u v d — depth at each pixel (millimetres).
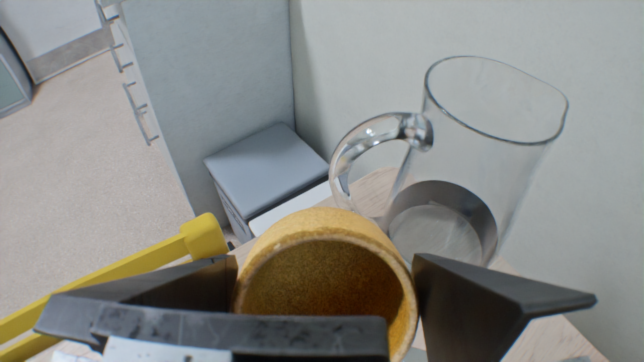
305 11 833
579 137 420
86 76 2060
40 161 1530
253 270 133
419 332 326
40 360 286
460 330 93
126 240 1244
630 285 423
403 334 142
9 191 1395
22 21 1750
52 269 1140
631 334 446
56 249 1200
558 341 308
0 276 1100
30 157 1553
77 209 1334
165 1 677
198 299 110
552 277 560
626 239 407
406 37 614
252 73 951
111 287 77
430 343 123
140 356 50
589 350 297
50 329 57
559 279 547
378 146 851
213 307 124
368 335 54
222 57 863
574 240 492
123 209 1340
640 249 392
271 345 53
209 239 388
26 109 1856
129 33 672
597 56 349
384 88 735
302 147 1027
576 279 513
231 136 1049
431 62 595
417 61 621
